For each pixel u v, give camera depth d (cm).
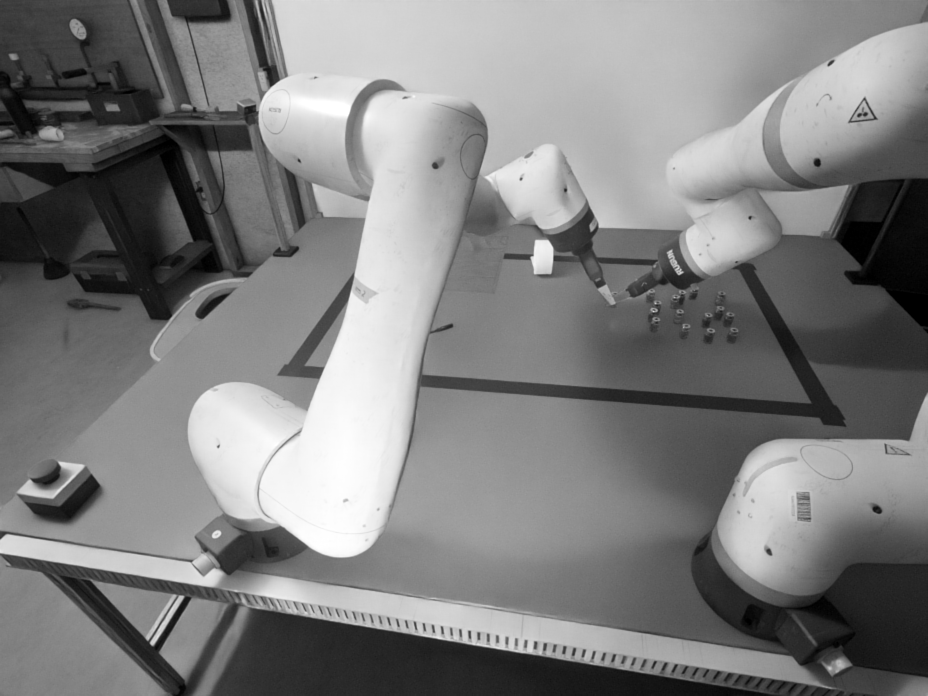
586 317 122.5
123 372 229.2
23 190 229.9
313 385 104.8
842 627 57.2
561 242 96.2
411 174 48.2
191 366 111.2
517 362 109.1
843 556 52.5
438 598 68.2
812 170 49.8
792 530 52.5
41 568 77.5
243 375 108.2
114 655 132.0
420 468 86.3
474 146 49.6
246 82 241.9
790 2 123.3
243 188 275.6
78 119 249.0
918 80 38.6
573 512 78.4
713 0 125.5
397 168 48.6
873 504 50.9
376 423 52.1
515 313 124.9
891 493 50.9
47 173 240.6
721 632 63.6
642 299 128.5
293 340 118.2
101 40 237.1
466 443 90.6
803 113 47.5
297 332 120.9
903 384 99.9
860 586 67.8
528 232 163.9
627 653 62.3
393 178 48.9
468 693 122.7
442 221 49.9
